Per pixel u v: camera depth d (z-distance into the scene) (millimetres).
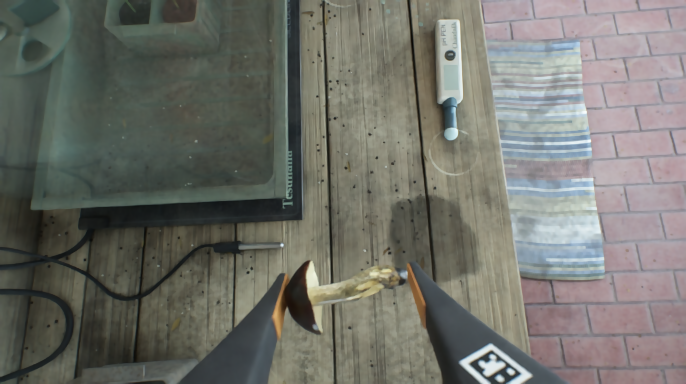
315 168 363
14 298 345
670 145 1195
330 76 384
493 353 103
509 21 1341
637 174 1184
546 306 1121
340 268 340
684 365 1056
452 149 355
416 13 391
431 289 139
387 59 382
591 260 1131
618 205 1168
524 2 1352
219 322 338
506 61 1299
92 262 361
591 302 1113
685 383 1046
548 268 1136
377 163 359
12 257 345
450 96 351
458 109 364
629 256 1132
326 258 343
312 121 374
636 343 1079
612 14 1315
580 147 1210
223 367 110
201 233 358
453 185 347
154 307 346
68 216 374
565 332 1101
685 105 1219
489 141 354
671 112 1218
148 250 359
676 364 1058
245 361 112
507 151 1231
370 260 339
